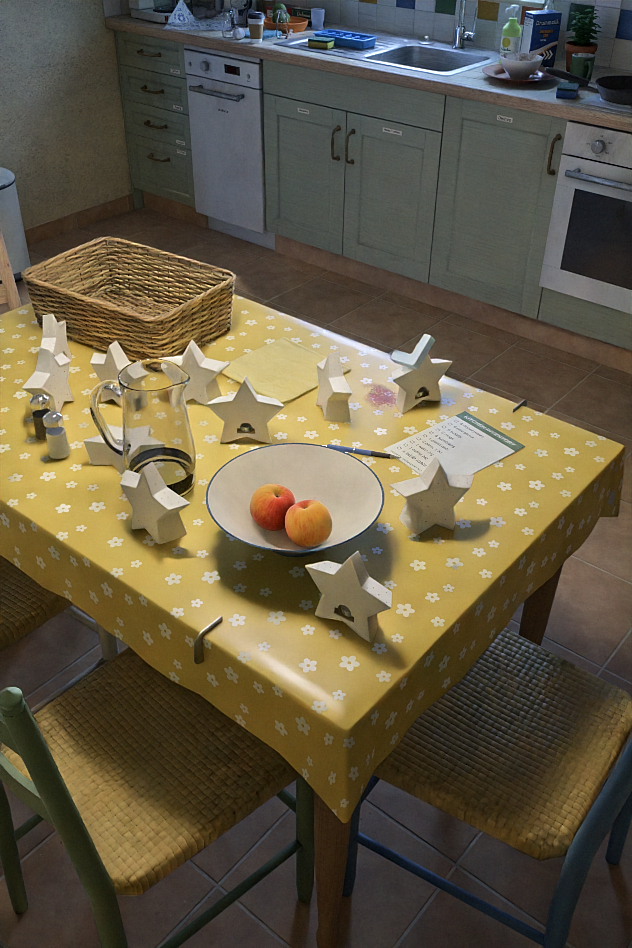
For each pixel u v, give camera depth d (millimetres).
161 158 4348
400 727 1224
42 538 1418
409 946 1627
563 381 3279
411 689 1210
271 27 3847
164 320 1733
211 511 1309
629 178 2894
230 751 1434
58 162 4213
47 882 1717
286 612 1262
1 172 3737
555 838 1314
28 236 4234
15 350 1871
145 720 1487
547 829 1324
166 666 1320
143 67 4137
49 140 4129
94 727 1469
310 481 1436
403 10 3790
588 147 2933
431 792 1382
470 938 1640
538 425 1660
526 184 3182
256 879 1511
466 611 1271
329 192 3783
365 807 1856
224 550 1367
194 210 4453
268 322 1986
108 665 1572
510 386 3246
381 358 1859
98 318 1804
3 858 1563
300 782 1459
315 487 1432
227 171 4081
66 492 1480
